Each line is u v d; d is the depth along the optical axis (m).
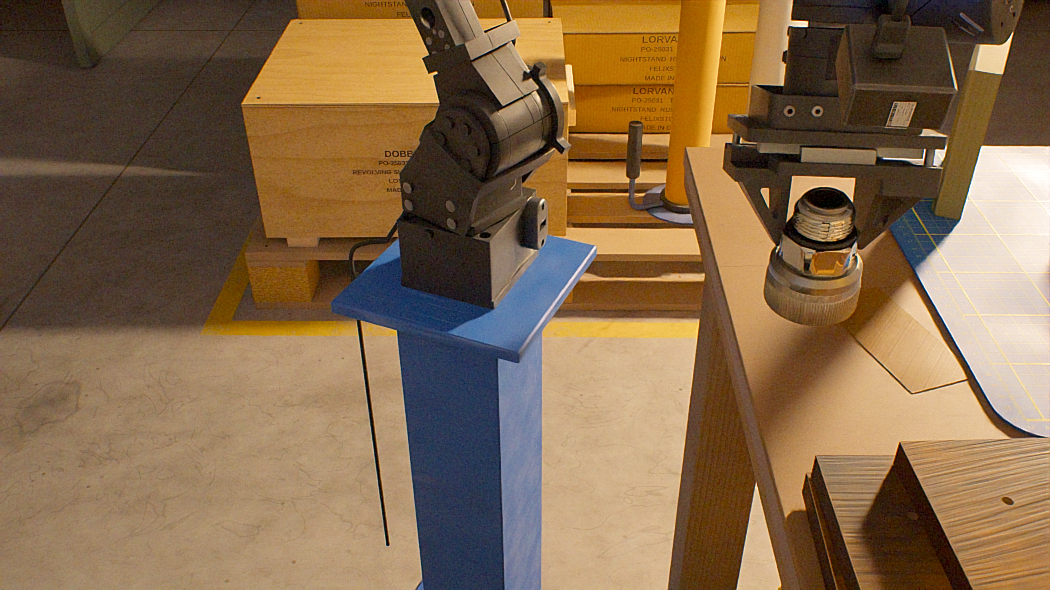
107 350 1.901
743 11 2.332
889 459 0.473
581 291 2.030
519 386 0.898
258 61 3.157
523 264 0.851
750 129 0.515
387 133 1.807
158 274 2.123
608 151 2.295
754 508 1.554
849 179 0.780
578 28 2.237
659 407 1.756
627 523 1.530
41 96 2.930
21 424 1.726
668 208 2.048
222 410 1.754
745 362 0.588
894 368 0.582
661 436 1.693
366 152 1.829
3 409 1.759
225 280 2.102
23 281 2.103
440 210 0.777
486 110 0.708
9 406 1.766
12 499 1.578
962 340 0.601
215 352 1.894
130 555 1.482
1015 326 0.612
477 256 0.784
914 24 0.487
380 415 1.741
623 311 2.001
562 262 0.868
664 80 2.288
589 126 2.369
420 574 1.450
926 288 0.648
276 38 3.332
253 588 1.430
